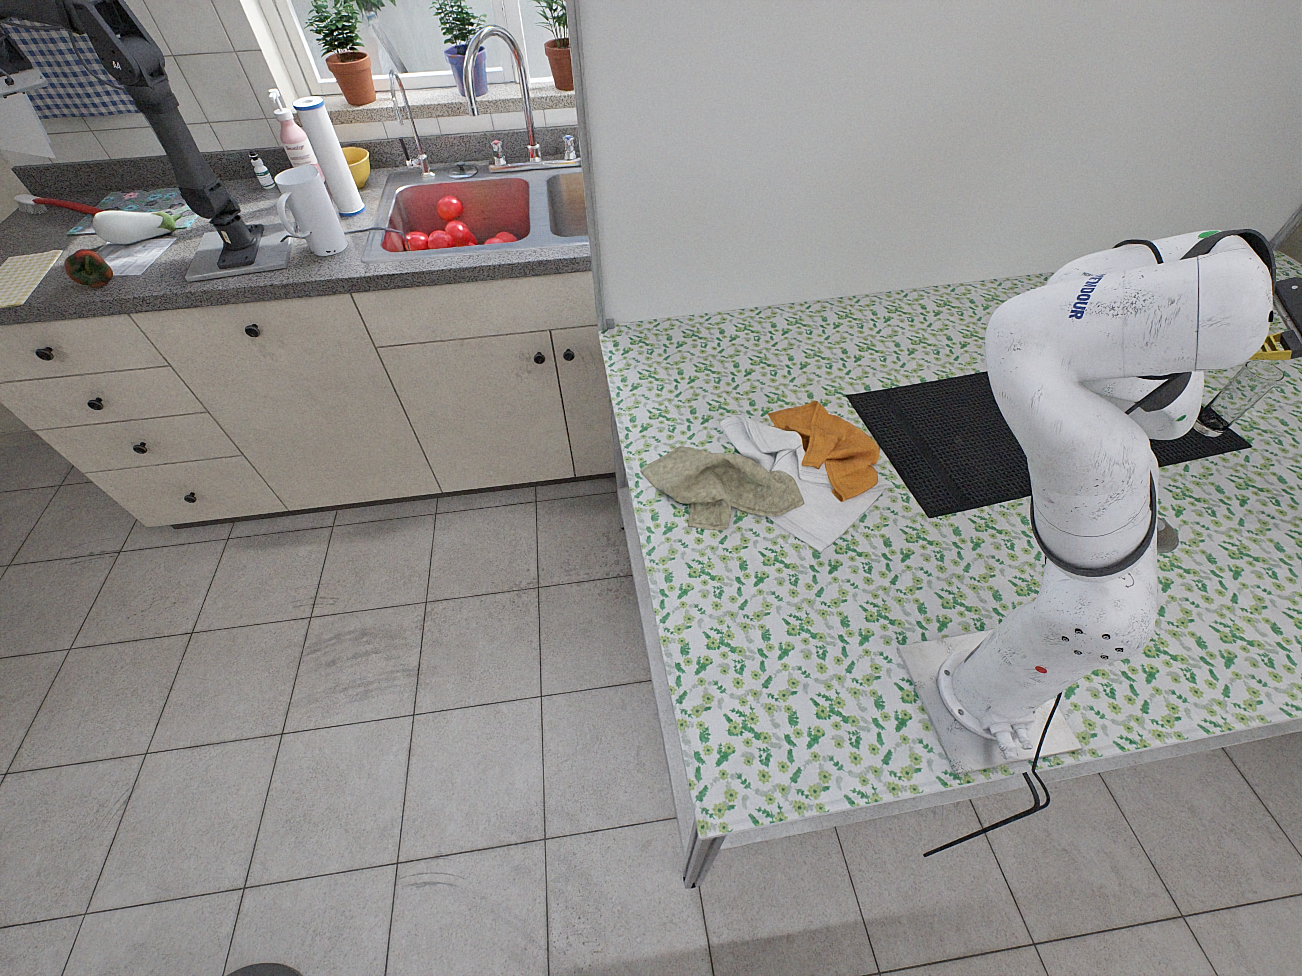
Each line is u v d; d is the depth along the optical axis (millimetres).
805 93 1086
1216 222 1472
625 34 972
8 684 1681
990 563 960
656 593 937
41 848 1418
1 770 1533
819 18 1000
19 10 1047
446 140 1673
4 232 1499
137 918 1326
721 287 1373
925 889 1331
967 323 1374
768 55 1029
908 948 1265
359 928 1306
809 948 1269
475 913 1319
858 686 836
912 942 1272
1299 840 1377
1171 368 442
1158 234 1470
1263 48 1164
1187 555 962
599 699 1620
